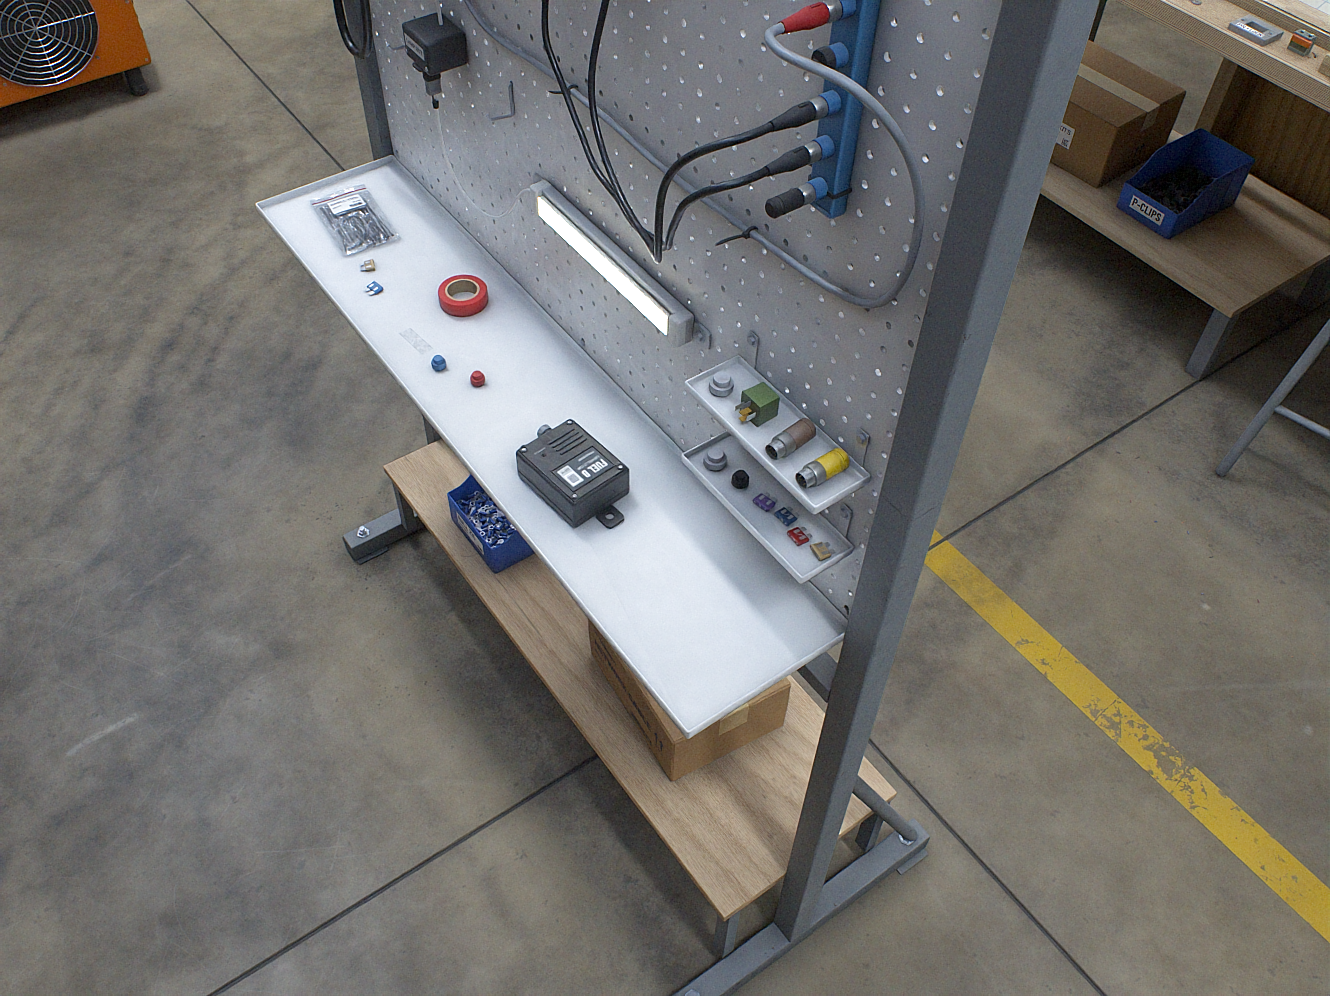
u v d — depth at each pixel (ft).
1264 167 9.918
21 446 7.926
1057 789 6.461
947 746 6.617
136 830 6.199
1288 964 5.874
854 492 3.552
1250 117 9.824
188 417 8.131
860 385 3.281
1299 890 6.120
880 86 2.701
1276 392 7.388
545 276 4.750
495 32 4.132
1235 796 6.457
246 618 7.073
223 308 8.865
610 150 3.858
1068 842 6.265
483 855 6.151
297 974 5.743
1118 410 8.365
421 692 6.770
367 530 7.333
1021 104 2.318
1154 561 7.496
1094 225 8.731
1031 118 2.334
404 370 4.706
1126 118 8.658
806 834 4.945
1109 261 9.451
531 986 5.729
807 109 2.706
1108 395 8.461
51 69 9.982
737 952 5.712
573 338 4.793
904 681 6.885
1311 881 6.152
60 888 5.992
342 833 6.212
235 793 6.345
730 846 5.468
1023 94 2.303
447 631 7.043
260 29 11.507
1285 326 9.006
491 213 4.923
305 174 9.983
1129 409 8.374
